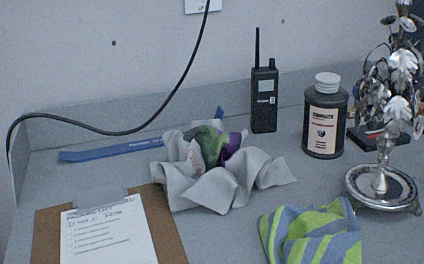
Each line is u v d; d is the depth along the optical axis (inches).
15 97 34.59
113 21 34.77
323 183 29.74
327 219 23.90
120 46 35.59
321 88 31.46
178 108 37.83
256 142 35.19
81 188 30.48
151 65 36.86
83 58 35.07
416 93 22.99
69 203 28.75
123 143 35.47
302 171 31.16
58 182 31.28
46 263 23.94
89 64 35.37
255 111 35.64
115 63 35.94
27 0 32.49
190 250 24.55
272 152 33.69
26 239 25.99
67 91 35.60
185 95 37.61
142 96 36.54
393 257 23.40
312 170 31.22
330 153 32.23
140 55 36.30
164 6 35.51
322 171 31.05
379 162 26.29
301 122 37.99
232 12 37.31
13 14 32.54
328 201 27.96
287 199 28.33
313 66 41.37
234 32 37.97
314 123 31.86
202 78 38.57
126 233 25.78
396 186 26.94
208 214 27.32
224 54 38.40
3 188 36.81
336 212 25.81
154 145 35.04
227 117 39.57
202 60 38.00
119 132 35.05
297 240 22.57
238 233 25.63
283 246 23.76
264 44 39.16
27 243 25.67
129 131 35.09
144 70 36.83
